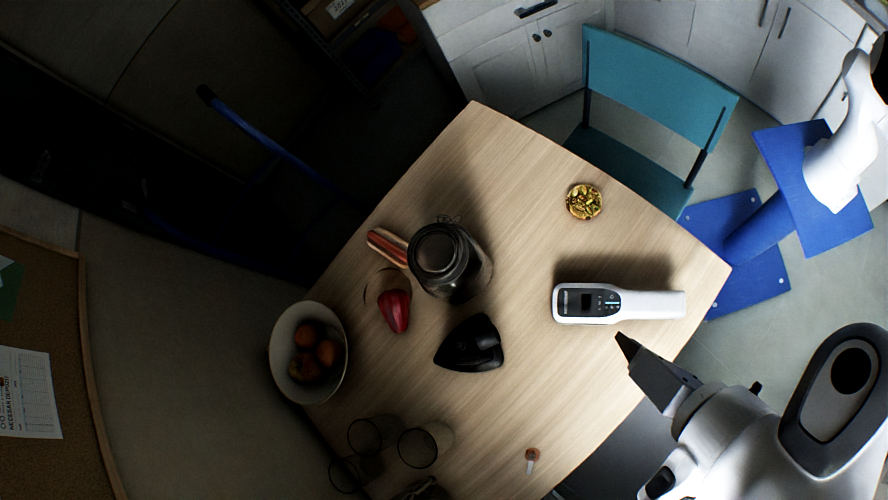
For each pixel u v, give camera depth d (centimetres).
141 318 53.3
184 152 146.1
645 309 45.8
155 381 45.5
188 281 77.0
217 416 51.5
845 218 39.8
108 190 70.9
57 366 28.0
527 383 55.5
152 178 100.4
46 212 42.9
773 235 69.2
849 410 7.4
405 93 184.8
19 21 38.0
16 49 45.7
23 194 37.3
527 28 105.3
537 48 115.5
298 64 175.4
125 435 32.4
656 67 54.6
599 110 137.9
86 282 45.1
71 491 17.8
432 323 64.8
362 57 189.3
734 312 97.1
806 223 45.9
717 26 87.0
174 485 33.0
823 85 58.0
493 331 53.9
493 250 63.9
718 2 76.3
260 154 198.3
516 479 51.4
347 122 196.6
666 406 22.9
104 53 89.8
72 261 43.2
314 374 65.8
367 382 66.8
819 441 8.6
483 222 66.0
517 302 59.8
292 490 49.7
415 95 181.3
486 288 62.6
